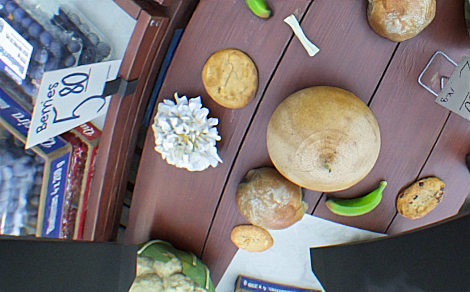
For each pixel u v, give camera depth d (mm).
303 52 308
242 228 227
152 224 168
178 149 184
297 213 233
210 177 231
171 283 107
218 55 258
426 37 376
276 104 286
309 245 263
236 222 230
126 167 178
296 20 304
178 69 239
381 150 330
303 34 305
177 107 205
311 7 318
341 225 289
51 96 66
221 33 269
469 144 388
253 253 225
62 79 76
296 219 228
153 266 112
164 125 186
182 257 150
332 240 278
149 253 121
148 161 194
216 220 218
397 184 332
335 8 330
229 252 210
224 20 272
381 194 308
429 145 359
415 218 325
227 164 245
